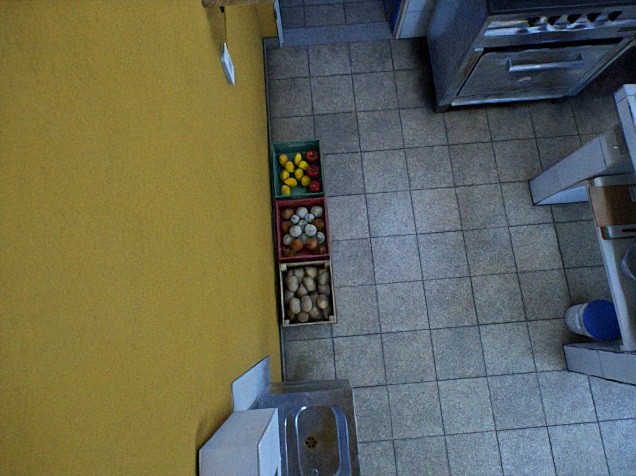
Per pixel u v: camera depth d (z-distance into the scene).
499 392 2.072
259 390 1.287
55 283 0.342
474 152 2.371
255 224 1.531
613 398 2.063
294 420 1.356
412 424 2.040
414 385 2.082
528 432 2.029
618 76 2.479
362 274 2.213
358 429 2.036
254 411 0.900
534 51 1.889
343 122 2.419
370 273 2.214
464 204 2.300
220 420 0.821
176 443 0.579
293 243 2.096
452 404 2.060
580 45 1.883
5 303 0.286
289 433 1.281
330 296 2.114
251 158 1.568
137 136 0.531
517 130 2.402
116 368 0.430
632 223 1.744
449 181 2.332
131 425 0.452
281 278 2.013
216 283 0.878
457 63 1.985
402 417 2.047
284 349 2.125
